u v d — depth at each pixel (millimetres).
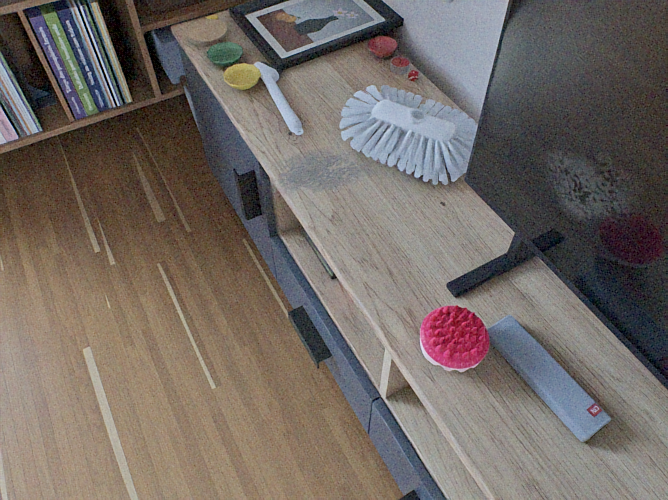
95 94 1597
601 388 701
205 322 1385
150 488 1146
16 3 1334
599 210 615
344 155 964
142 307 1413
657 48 482
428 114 946
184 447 1197
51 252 1521
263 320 1388
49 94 1693
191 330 1371
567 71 580
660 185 534
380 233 857
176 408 1250
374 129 908
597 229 630
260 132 1001
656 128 513
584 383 705
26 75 1756
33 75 1756
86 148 1777
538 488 628
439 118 906
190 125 1844
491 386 703
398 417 923
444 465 875
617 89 534
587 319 762
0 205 1628
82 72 1535
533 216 722
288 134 998
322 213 882
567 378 688
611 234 614
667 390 699
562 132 619
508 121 693
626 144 550
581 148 604
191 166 1725
